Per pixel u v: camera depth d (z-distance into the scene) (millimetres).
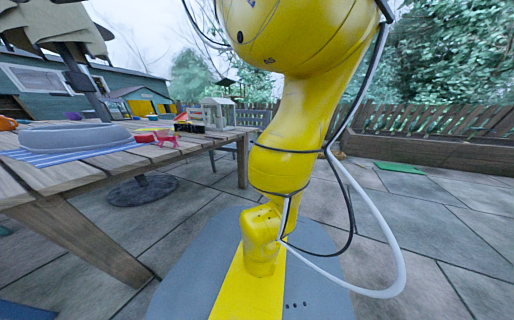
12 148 402
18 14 454
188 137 586
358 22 89
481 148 1420
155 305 318
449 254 656
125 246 662
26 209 249
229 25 99
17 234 711
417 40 4529
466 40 3635
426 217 880
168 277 370
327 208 941
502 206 998
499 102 3047
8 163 304
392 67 4995
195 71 6777
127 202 909
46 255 616
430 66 4400
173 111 4096
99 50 607
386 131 2239
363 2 80
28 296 485
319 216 870
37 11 468
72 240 314
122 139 463
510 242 724
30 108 2860
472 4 3435
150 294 497
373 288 526
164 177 1223
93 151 390
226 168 1512
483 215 908
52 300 477
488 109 1766
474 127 1766
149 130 726
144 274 514
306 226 538
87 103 3503
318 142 153
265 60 99
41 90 2900
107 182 346
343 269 586
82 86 660
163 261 602
